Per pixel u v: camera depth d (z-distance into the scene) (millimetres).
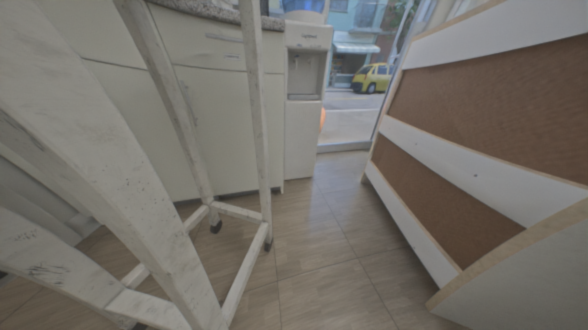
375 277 661
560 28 403
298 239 785
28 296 650
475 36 533
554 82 404
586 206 348
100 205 143
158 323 388
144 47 415
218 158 816
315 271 663
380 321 556
